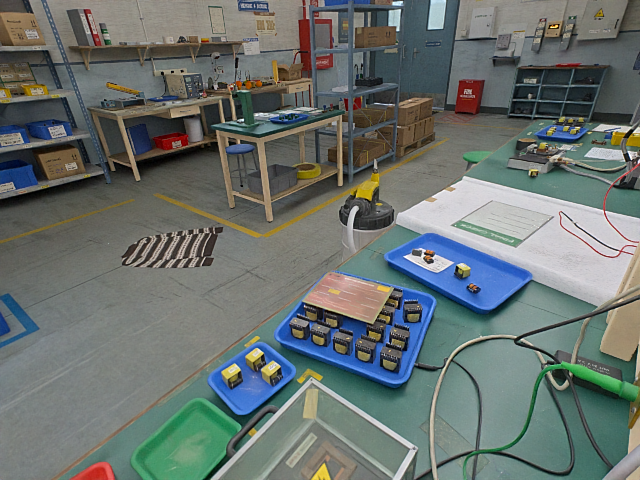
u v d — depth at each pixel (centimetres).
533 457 62.2
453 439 65.1
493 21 616.9
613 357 80.0
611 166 183.8
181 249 278.7
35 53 378.8
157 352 188.2
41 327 209.4
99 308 221.8
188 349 189.0
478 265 111.7
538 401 71.2
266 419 69.7
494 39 631.4
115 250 283.3
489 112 679.3
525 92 631.4
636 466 27.3
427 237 125.0
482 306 95.2
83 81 415.0
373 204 187.8
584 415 68.6
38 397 168.3
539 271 103.2
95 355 188.6
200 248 278.9
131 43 421.4
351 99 351.9
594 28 538.4
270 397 73.9
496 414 69.0
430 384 75.2
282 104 639.2
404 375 75.5
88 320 212.6
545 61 600.2
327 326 84.9
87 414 159.2
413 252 117.2
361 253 121.0
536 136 239.7
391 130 464.4
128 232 309.5
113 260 270.3
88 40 385.4
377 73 802.3
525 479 59.4
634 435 33.7
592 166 185.1
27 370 182.4
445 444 64.4
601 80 543.4
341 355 82.3
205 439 66.6
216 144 562.4
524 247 114.0
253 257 266.0
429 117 504.6
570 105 600.8
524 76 623.6
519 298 98.0
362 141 441.3
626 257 107.3
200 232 302.4
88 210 353.7
